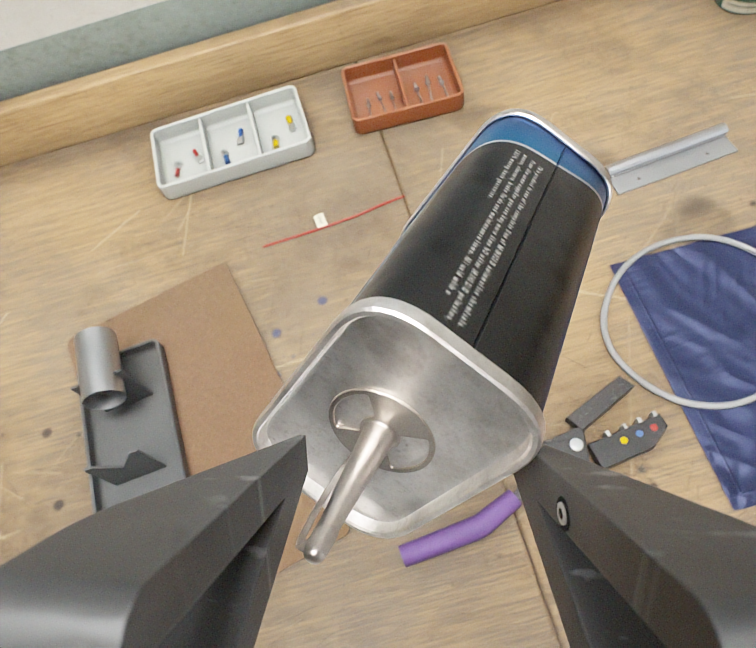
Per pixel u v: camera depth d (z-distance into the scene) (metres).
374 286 0.125
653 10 0.686
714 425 0.473
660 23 0.675
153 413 0.545
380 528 0.161
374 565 0.467
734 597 0.066
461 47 0.707
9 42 0.636
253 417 0.533
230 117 0.702
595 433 0.486
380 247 0.598
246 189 0.659
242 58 0.684
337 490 0.125
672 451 0.471
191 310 0.594
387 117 0.651
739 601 0.066
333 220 0.622
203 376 0.559
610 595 0.107
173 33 0.668
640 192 0.581
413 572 0.460
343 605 0.457
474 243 0.135
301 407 0.147
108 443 0.538
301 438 0.139
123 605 0.069
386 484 0.152
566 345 0.523
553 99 0.650
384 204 0.620
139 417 0.545
